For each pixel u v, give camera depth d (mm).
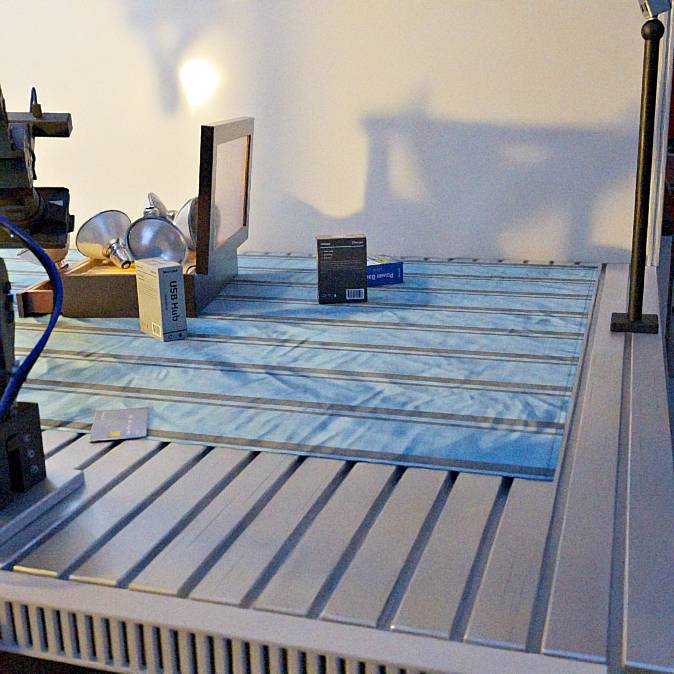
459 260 1715
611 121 1594
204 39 1778
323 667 565
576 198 1645
